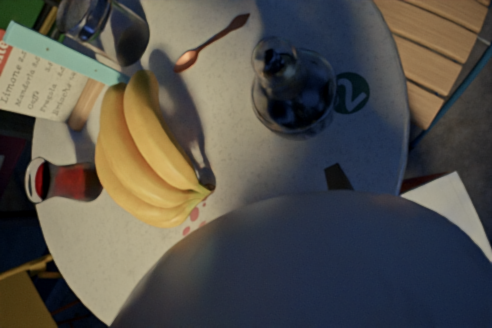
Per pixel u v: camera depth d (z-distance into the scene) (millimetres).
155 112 247
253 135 291
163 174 239
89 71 299
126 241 349
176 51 343
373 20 251
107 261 360
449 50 444
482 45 785
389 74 243
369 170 243
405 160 238
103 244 366
